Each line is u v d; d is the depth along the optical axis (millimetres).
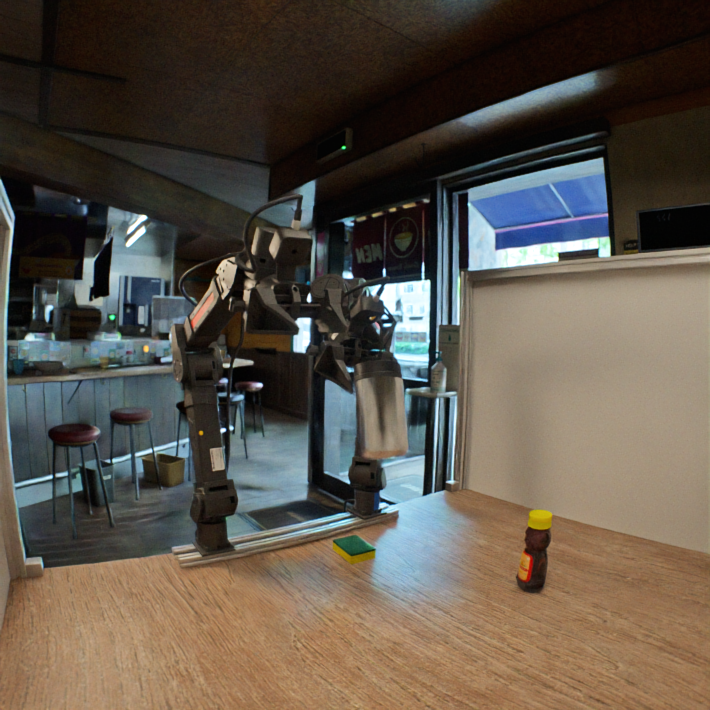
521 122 1914
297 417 6239
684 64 1226
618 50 1303
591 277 998
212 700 424
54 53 1609
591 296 998
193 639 544
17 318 5559
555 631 565
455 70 1929
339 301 609
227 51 1810
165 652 503
